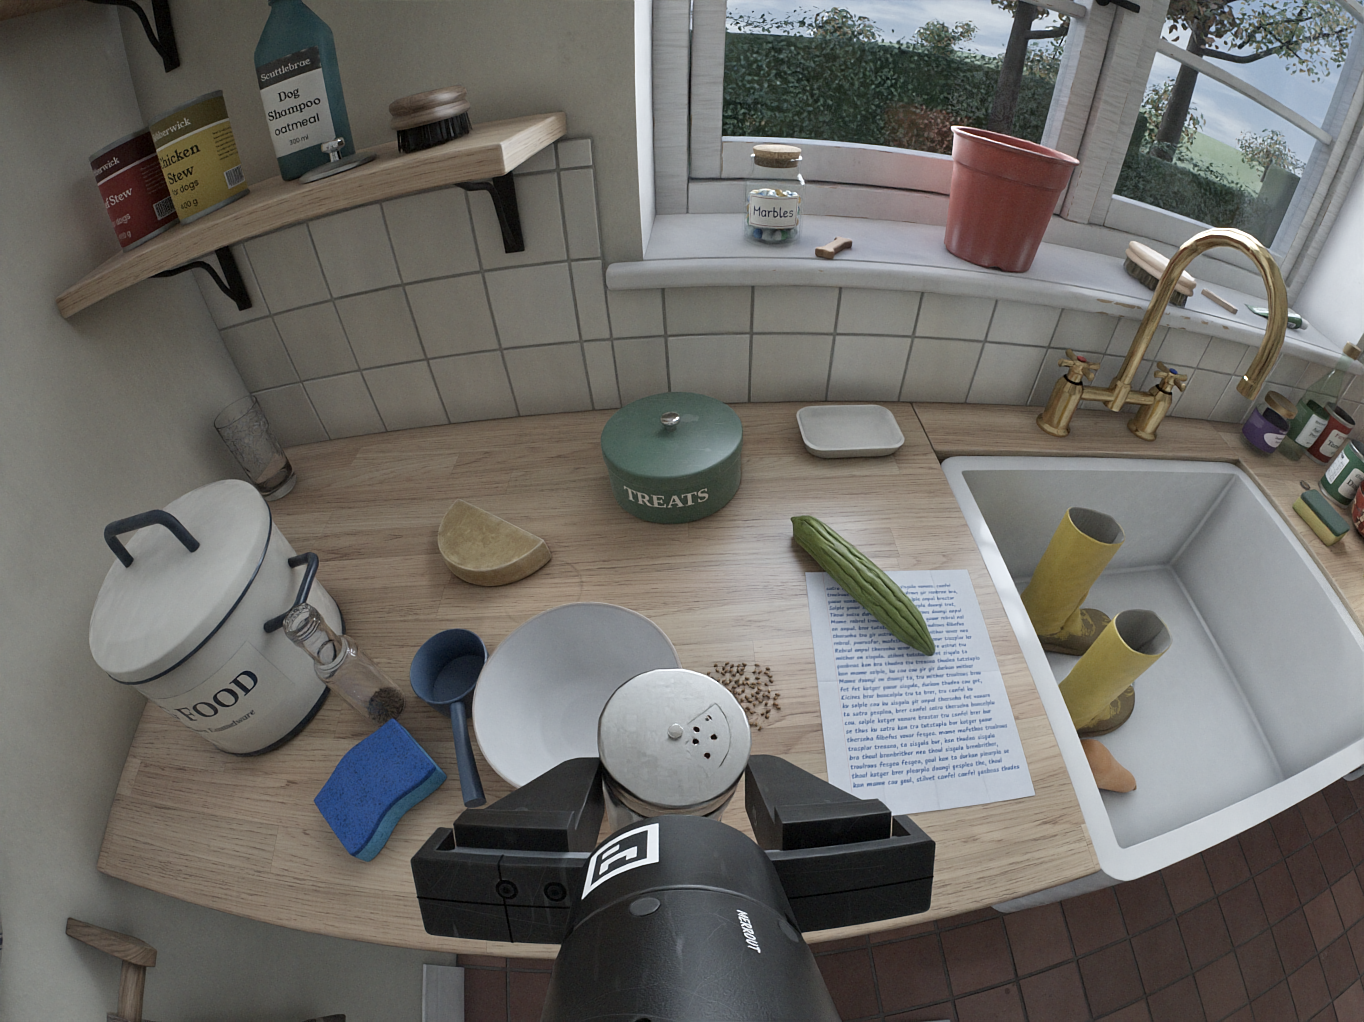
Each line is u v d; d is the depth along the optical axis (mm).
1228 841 1187
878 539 577
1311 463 827
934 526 597
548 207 475
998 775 417
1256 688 737
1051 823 392
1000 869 367
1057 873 365
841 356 680
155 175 227
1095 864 369
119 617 224
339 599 458
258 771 330
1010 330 678
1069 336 693
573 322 583
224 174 260
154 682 235
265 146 324
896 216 717
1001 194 544
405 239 455
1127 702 710
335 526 518
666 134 584
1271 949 970
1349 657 565
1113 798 649
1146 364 742
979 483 706
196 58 216
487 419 656
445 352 570
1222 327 670
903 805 397
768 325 632
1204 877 1124
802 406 722
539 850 133
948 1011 938
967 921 1074
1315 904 1035
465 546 485
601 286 557
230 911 249
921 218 723
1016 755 429
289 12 193
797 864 140
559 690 423
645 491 530
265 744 335
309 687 365
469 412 641
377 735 354
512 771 340
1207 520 847
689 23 489
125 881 231
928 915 343
